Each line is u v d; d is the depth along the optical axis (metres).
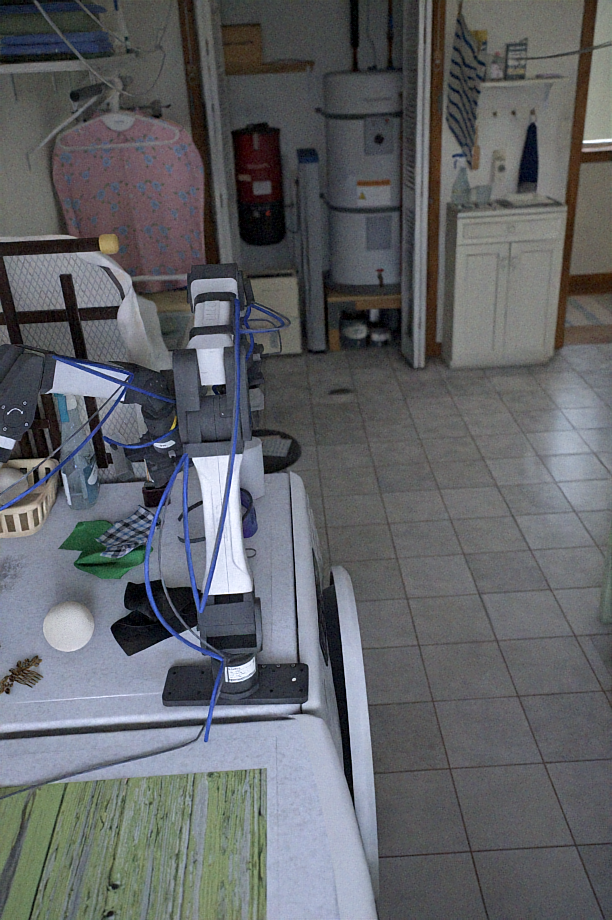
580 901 1.895
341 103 4.711
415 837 2.058
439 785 2.194
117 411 1.716
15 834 0.959
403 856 2.015
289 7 4.964
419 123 4.269
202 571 1.422
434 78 4.372
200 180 3.116
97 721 1.125
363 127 4.707
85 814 0.978
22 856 0.932
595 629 2.723
